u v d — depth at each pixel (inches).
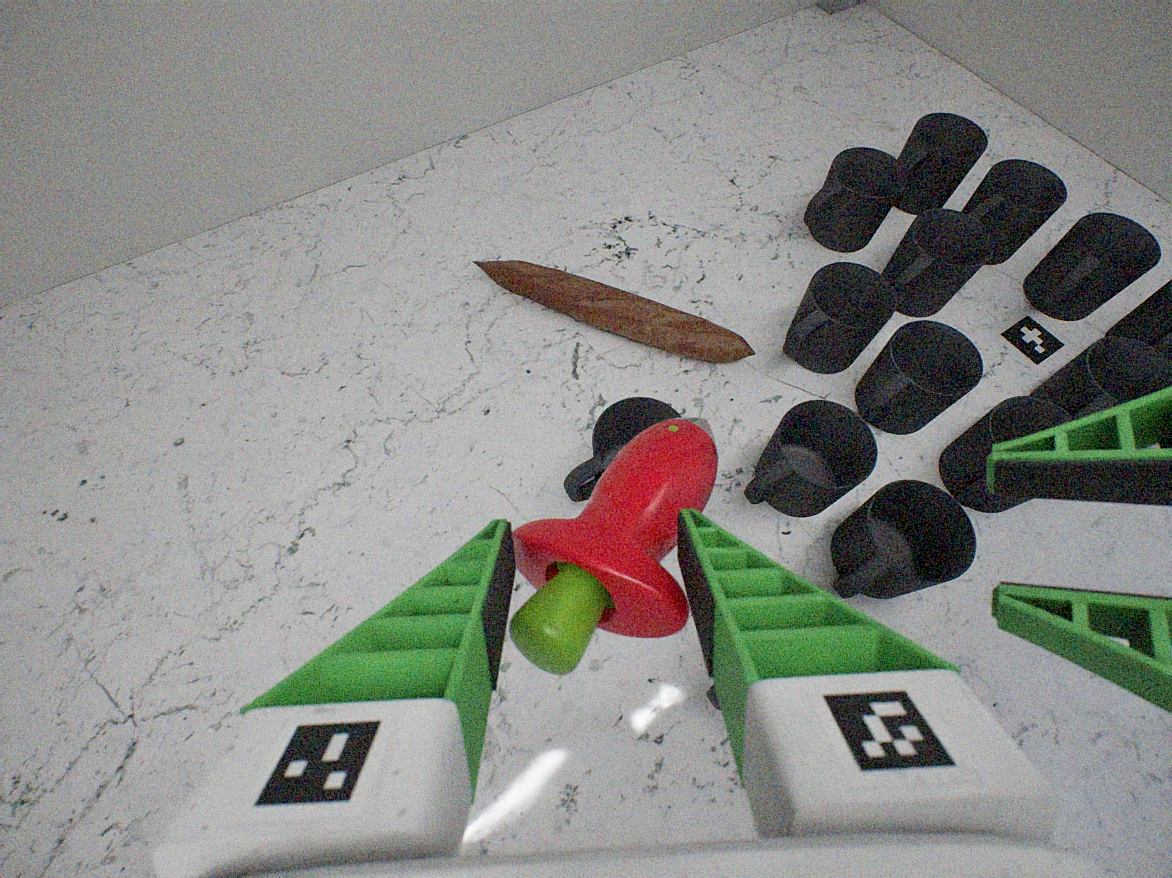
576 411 23.10
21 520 20.75
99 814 16.70
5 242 23.42
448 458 22.08
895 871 2.45
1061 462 4.94
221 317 25.07
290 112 25.41
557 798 17.01
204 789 3.20
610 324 24.00
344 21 23.84
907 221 28.27
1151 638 4.03
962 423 23.04
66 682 18.31
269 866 2.99
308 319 25.08
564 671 5.59
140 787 17.02
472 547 5.78
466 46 27.32
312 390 23.41
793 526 20.97
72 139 22.01
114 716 17.88
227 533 20.61
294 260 26.64
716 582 4.87
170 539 20.49
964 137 27.11
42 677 18.37
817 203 24.66
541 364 24.13
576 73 31.68
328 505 21.14
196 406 23.01
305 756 3.35
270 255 26.77
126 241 25.87
